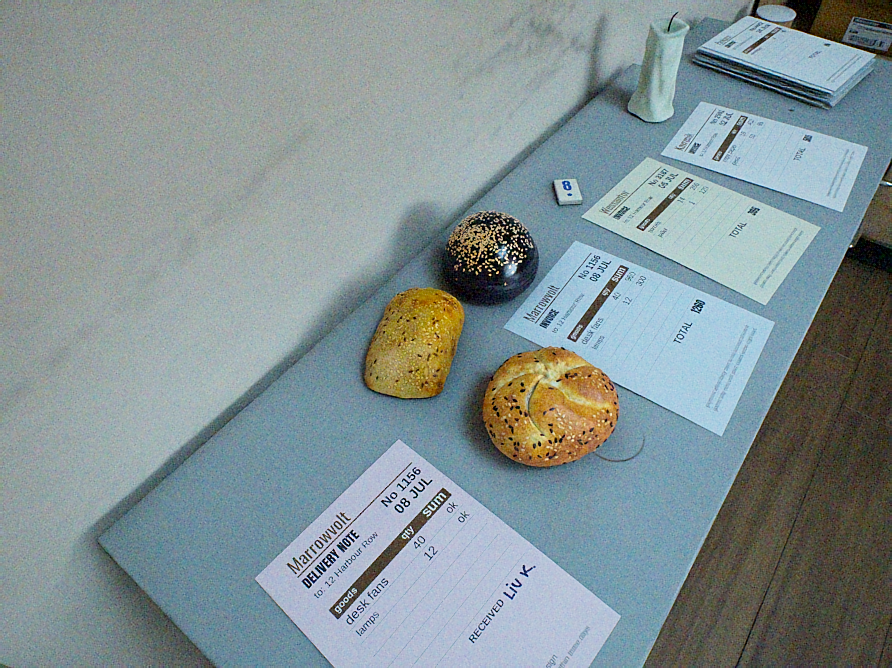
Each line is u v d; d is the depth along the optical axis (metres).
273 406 0.520
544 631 0.398
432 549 0.434
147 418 0.457
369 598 0.414
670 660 1.041
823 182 0.696
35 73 0.294
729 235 0.641
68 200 0.335
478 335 0.564
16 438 0.376
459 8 0.534
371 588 0.418
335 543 0.440
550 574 0.421
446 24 0.530
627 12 0.833
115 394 0.422
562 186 0.694
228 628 0.406
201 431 0.513
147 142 0.356
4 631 0.439
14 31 0.279
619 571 0.423
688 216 0.663
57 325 0.363
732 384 0.520
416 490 0.464
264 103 0.411
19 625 0.448
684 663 1.037
